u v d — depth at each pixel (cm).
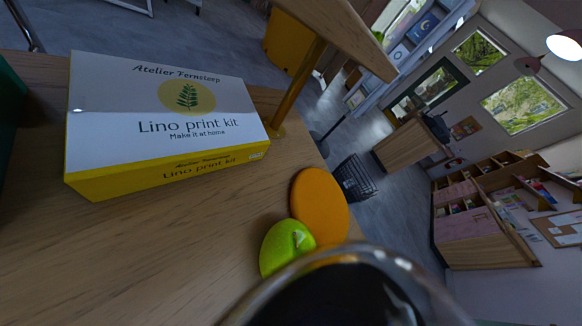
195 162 17.3
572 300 115.9
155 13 132.7
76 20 89.2
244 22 235.8
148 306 12.4
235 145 20.2
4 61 12.1
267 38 213.1
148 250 14.0
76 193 13.1
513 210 226.3
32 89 14.4
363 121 341.3
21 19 33.8
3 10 69.5
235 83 26.6
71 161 10.8
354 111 132.3
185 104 18.9
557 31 228.4
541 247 162.0
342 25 9.0
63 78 16.4
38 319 9.3
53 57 16.7
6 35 66.1
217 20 190.4
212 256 16.7
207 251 16.6
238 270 17.4
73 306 10.4
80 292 10.8
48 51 73.5
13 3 31.7
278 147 31.6
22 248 10.2
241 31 214.0
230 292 16.0
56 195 12.3
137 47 105.5
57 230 11.5
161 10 139.2
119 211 14.1
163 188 17.1
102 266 12.0
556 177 209.0
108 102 14.1
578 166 219.2
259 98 36.2
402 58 101.9
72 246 11.6
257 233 20.7
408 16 446.8
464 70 380.4
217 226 18.4
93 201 13.2
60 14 85.3
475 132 382.2
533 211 204.4
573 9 211.3
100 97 13.9
